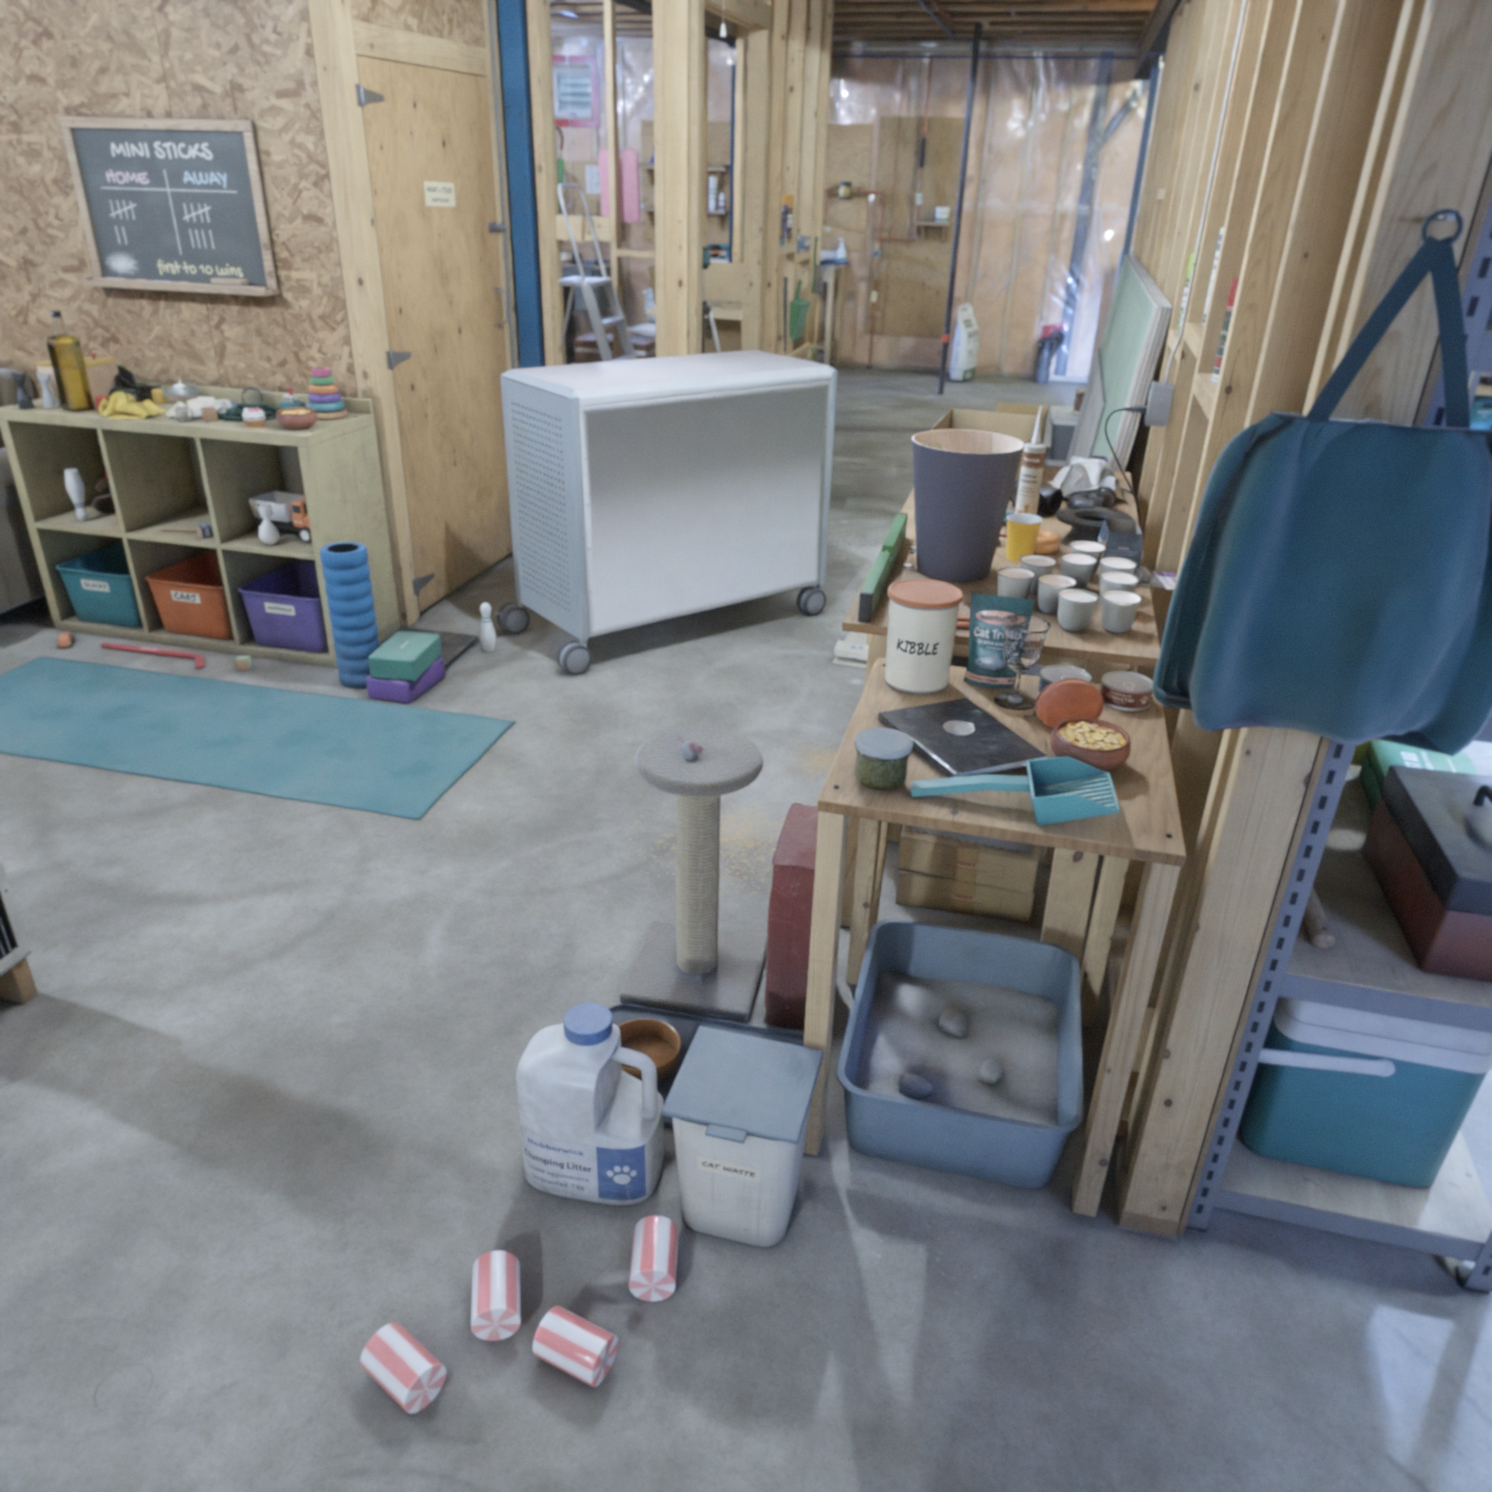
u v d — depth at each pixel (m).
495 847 2.845
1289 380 1.695
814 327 6.960
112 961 2.408
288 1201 1.867
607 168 6.921
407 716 3.489
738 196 6.694
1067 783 1.671
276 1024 2.246
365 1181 1.907
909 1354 1.653
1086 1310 1.724
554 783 3.145
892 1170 1.956
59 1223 1.818
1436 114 1.117
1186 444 2.521
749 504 3.994
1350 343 1.222
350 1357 1.627
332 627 3.615
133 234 3.746
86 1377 1.591
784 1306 1.717
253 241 3.650
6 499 3.855
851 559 5.022
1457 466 1.167
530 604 4.034
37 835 2.842
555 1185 1.874
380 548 3.942
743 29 6.306
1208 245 2.690
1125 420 3.322
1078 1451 1.533
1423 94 1.113
